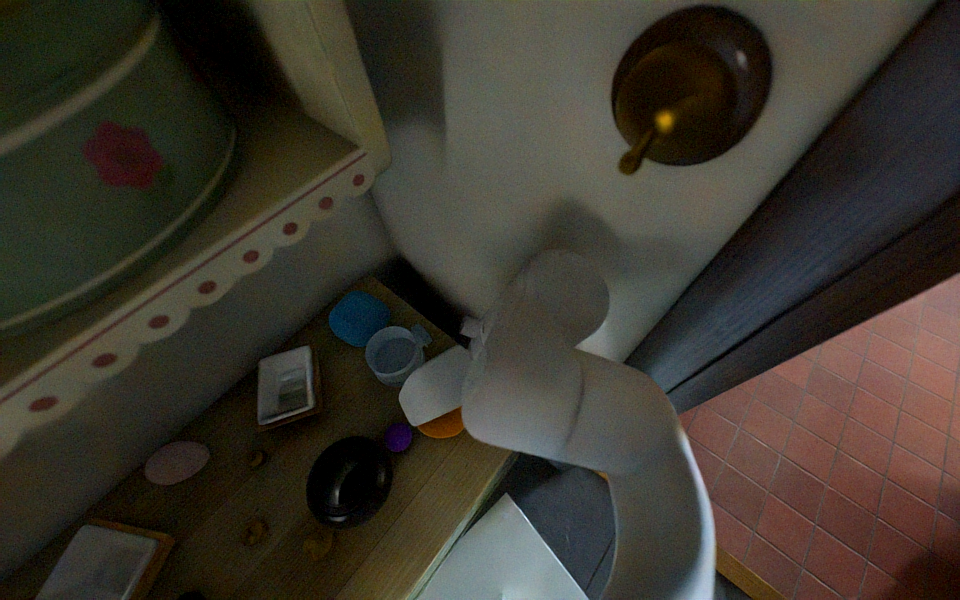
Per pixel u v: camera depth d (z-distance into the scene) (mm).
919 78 140
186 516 524
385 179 559
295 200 234
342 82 216
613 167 272
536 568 1145
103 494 540
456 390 339
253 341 609
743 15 167
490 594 1115
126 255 188
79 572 472
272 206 225
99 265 181
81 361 187
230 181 236
